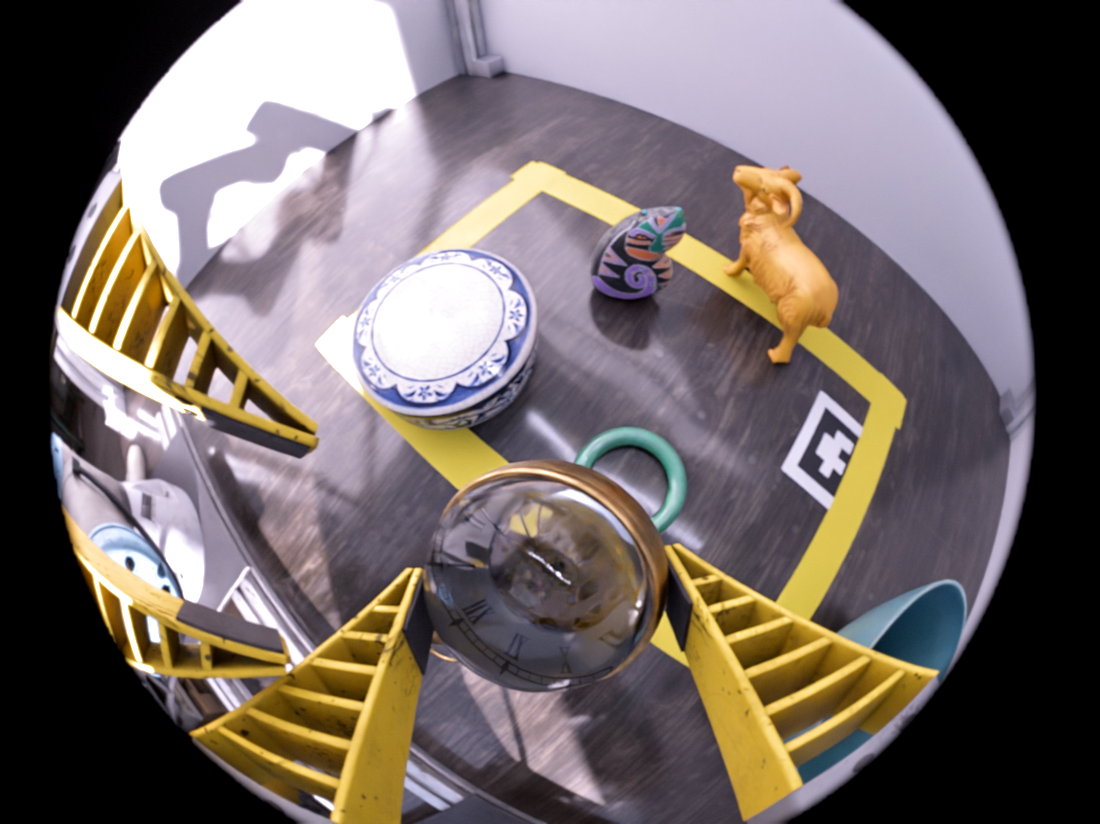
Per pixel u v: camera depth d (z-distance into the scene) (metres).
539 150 0.451
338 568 0.277
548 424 0.314
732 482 0.286
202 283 0.425
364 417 0.326
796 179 0.254
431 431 0.318
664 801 0.181
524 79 0.550
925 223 0.284
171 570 0.137
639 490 0.290
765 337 0.332
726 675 0.054
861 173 0.322
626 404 0.316
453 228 0.403
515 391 0.312
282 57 0.314
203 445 0.326
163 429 0.303
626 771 0.201
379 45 0.424
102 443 1.288
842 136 0.304
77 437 1.246
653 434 0.293
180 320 0.055
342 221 0.428
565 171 0.430
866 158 0.299
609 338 0.340
